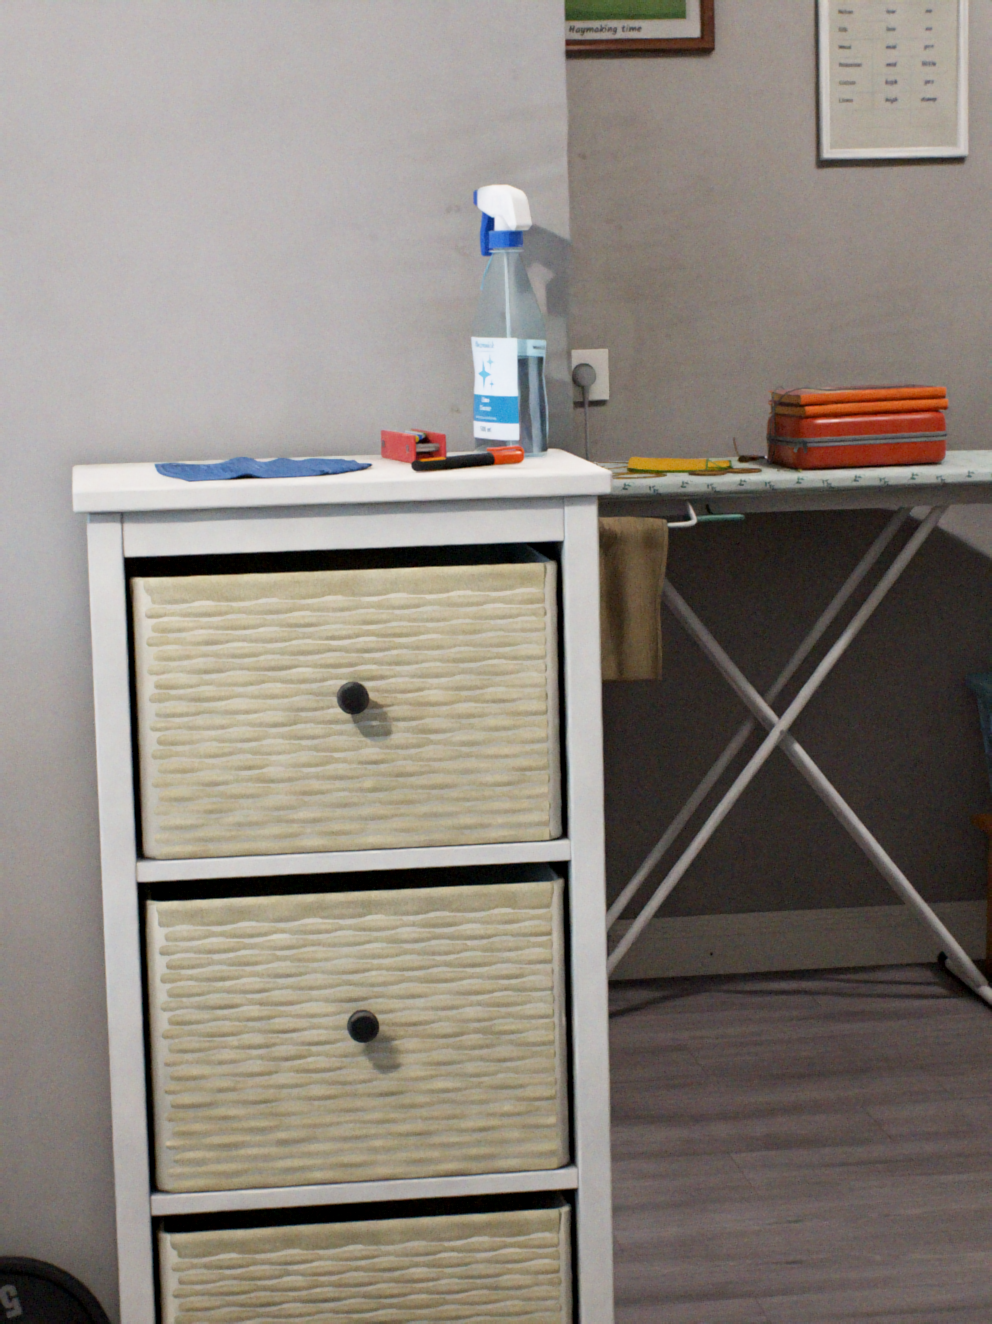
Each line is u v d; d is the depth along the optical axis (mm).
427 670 2925
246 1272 2979
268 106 3150
